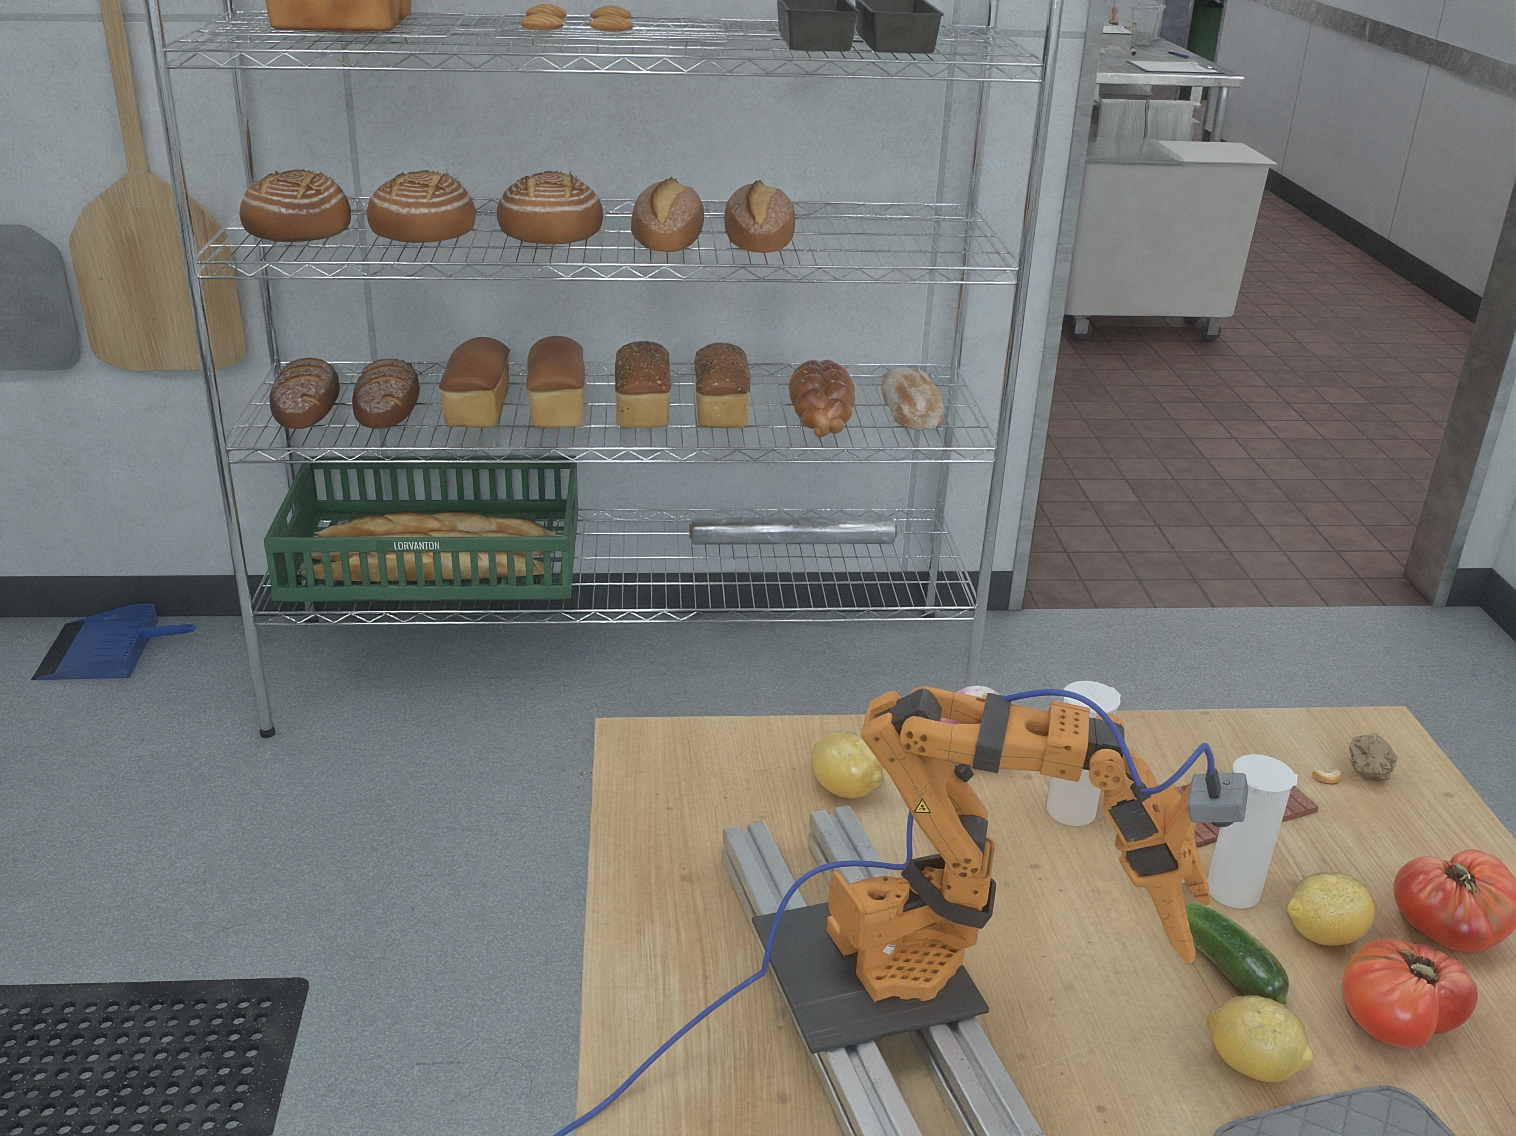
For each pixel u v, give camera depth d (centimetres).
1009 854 131.2
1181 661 330.1
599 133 286.8
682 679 317.2
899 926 108.6
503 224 259.2
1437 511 353.9
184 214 240.1
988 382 319.2
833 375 281.4
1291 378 498.0
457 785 281.1
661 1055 109.0
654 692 312.3
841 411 274.7
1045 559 372.6
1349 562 376.4
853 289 306.5
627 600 340.1
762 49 244.9
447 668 318.2
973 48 283.4
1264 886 128.2
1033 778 141.5
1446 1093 107.5
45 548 323.8
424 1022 226.8
